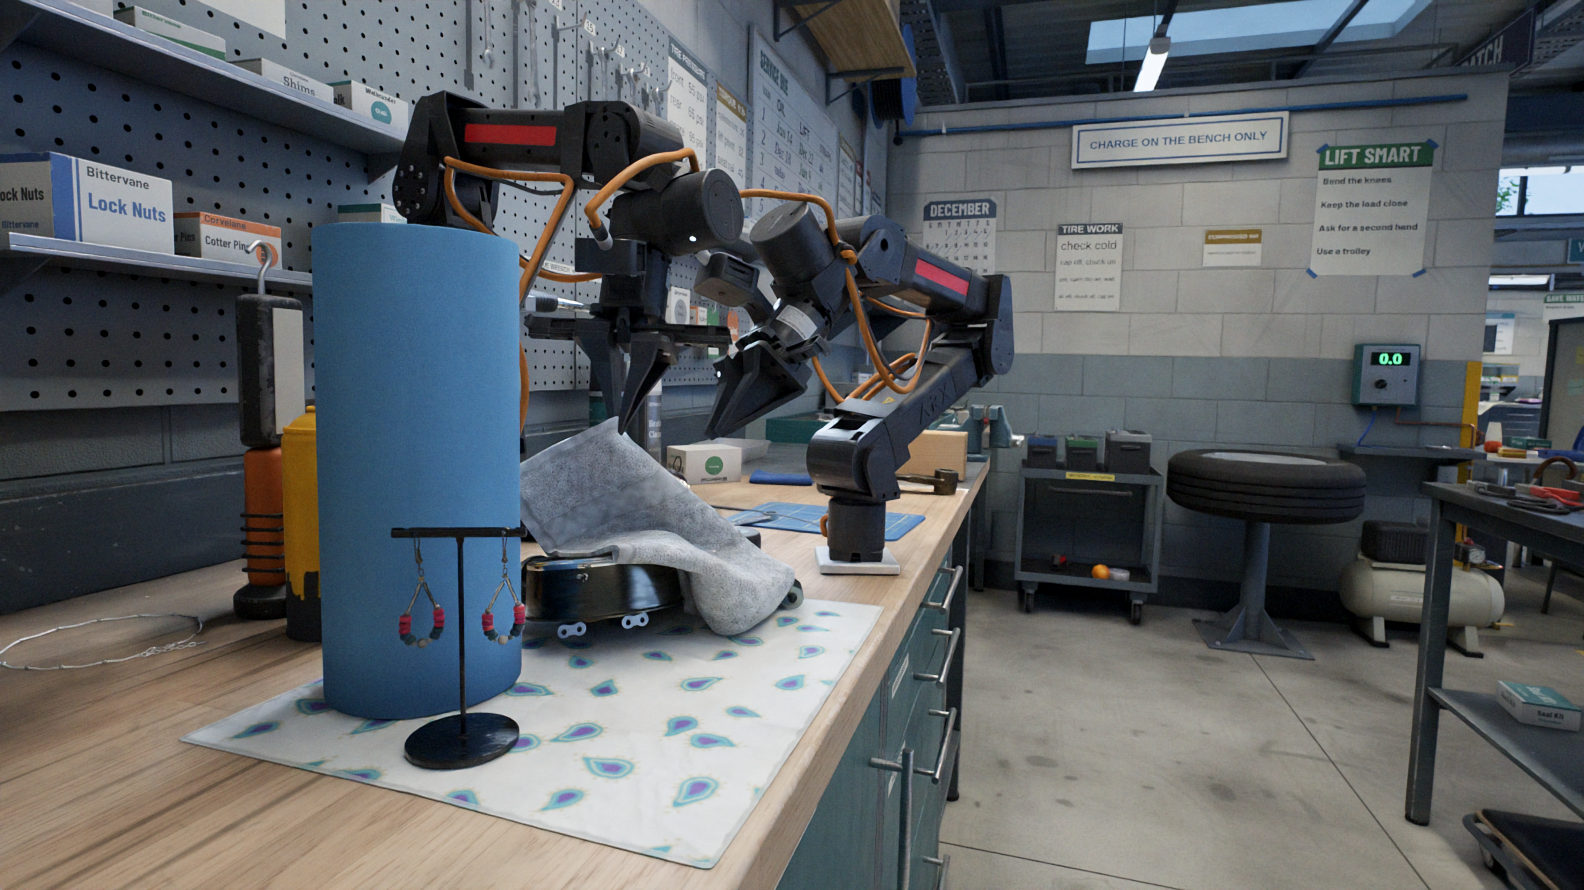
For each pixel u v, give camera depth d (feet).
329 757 1.328
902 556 2.880
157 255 2.048
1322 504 9.596
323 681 1.543
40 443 2.125
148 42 2.004
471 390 1.482
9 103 1.959
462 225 2.567
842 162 10.313
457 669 1.501
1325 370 11.533
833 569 2.598
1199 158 11.678
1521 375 27.127
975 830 6.233
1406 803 6.563
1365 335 11.351
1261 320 11.735
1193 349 12.040
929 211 13.079
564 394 4.506
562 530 2.170
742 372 2.379
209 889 0.998
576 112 2.221
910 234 13.204
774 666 1.787
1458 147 10.865
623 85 4.794
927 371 2.918
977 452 6.032
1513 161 25.220
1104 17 22.089
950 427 6.097
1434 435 11.189
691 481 4.465
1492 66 10.658
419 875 1.034
